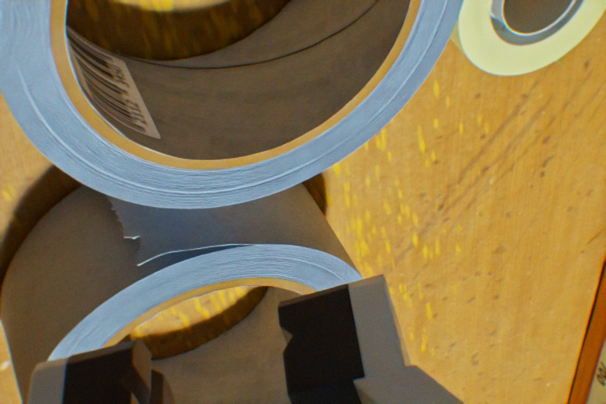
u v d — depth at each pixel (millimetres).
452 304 393
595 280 428
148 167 220
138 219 248
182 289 252
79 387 121
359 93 231
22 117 197
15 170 261
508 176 353
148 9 245
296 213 275
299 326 119
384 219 339
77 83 198
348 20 241
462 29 267
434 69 301
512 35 285
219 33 260
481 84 315
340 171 314
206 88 249
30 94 194
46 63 191
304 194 296
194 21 254
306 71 245
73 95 199
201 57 260
